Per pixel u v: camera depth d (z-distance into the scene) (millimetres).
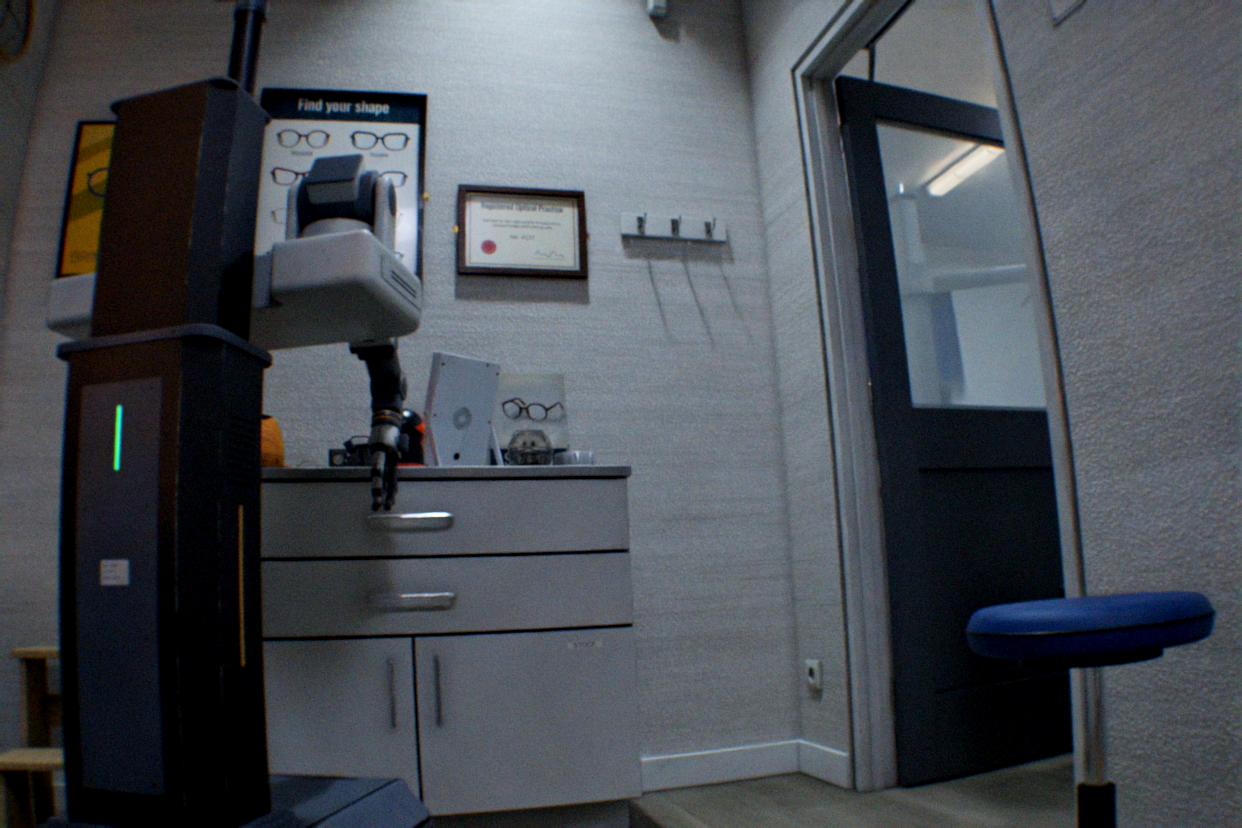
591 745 1938
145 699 1005
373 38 2550
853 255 2469
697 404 2645
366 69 2528
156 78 2339
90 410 1074
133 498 1047
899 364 2401
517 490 1989
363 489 1893
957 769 2255
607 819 1986
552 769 1904
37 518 2069
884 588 2321
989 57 1689
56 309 1272
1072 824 1697
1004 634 1055
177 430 1056
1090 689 1099
